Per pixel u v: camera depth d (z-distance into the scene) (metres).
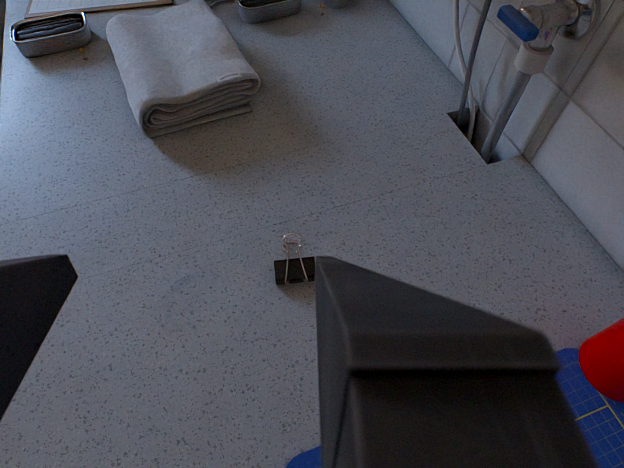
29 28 0.648
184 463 0.345
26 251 0.455
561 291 0.434
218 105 0.553
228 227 0.474
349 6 0.732
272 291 0.431
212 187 0.506
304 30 0.690
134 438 0.355
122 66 0.565
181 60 0.571
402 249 0.461
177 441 0.354
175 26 0.613
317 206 0.492
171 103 0.530
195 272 0.443
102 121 0.567
